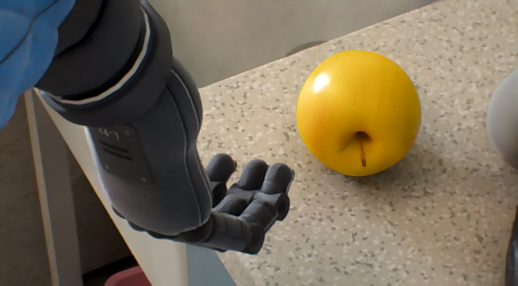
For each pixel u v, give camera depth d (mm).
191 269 1113
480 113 992
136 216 778
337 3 1596
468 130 982
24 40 587
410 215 933
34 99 1651
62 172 1756
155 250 1296
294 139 977
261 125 985
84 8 644
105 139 742
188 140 730
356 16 1582
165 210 759
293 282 898
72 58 674
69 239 1848
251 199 841
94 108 695
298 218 932
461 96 1003
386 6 1593
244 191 845
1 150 1808
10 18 585
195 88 726
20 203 1883
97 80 679
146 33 695
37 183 1875
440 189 947
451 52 1031
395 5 1594
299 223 929
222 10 1589
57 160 1738
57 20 620
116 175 760
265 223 818
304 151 970
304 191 947
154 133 723
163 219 765
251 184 845
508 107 915
